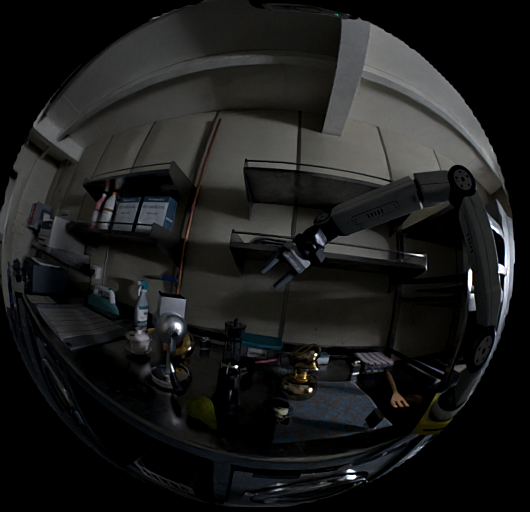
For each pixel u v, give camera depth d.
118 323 0.740
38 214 1.051
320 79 0.747
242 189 0.985
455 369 0.366
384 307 0.799
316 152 0.981
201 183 1.022
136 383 0.351
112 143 1.249
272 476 0.200
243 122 1.078
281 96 0.952
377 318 0.795
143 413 0.247
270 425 0.302
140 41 0.336
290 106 1.030
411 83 0.460
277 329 0.845
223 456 0.194
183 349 0.548
